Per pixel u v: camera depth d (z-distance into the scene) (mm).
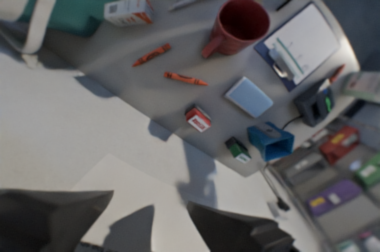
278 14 152
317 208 456
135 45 214
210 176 268
